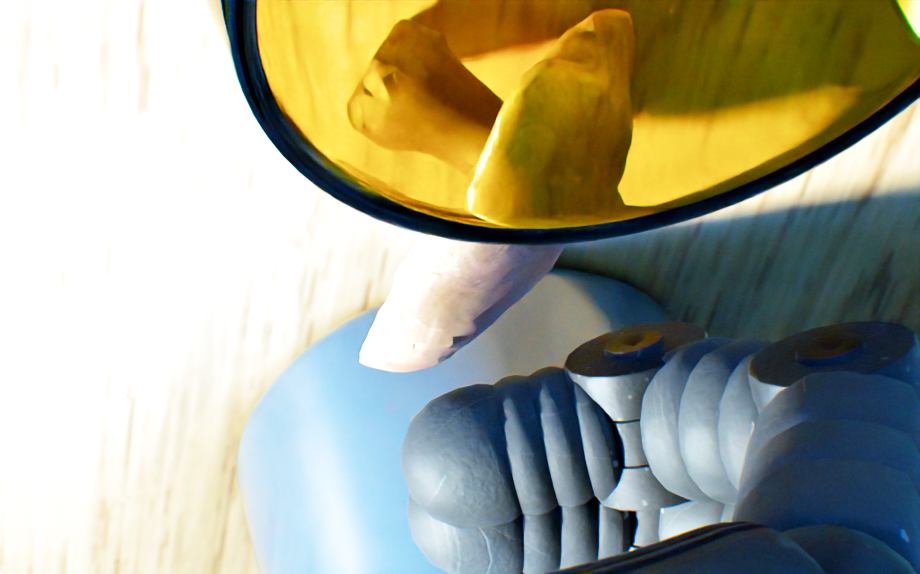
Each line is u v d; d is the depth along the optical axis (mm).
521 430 182
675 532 194
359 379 383
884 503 150
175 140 352
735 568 139
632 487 184
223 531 431
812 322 430
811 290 423
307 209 371
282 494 388
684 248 404
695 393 177
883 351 171
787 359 174
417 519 199
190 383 396
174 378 394
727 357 178
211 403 402
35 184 351
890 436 159
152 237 367
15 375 383
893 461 156
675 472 179
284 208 370
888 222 414
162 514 422
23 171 349
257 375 399
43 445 398
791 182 398
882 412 162
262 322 389
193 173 358
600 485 184
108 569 430
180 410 401
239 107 351
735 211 400
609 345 186
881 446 157
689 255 406
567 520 197
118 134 348
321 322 393
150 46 337
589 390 182
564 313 387
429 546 198
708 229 402
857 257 419
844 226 411
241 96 349
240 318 387
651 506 184
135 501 417
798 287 421
